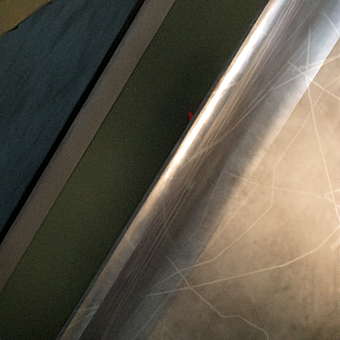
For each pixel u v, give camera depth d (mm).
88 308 91
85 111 223
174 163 89
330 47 97
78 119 224
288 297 96
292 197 97
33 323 220
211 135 91
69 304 216
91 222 216
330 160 95
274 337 96
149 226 90
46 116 240
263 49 89
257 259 98
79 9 220
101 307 93
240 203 99
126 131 215
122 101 216
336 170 95
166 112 210
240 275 98
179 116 209
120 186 214
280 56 95
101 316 95
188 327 100
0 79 206
